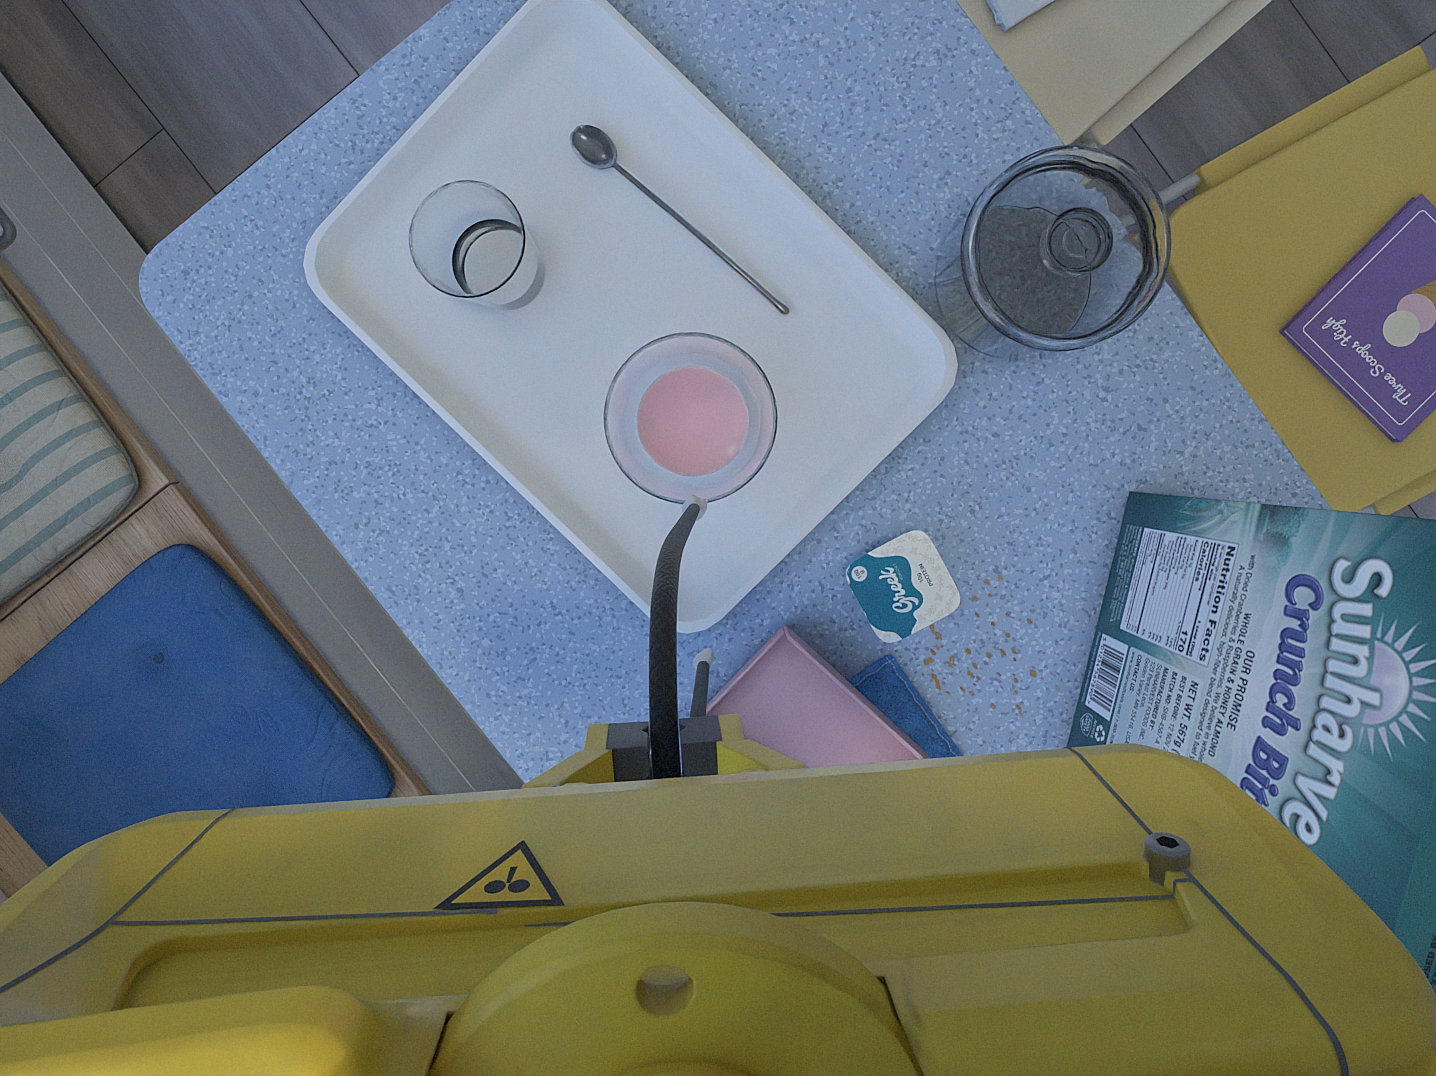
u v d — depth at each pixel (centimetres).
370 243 60.7
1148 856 12.2
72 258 109.1
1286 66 128.2
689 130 59.4
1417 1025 9.3
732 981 9.3
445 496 62.3
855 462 59.8
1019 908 11.7
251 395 62.2
